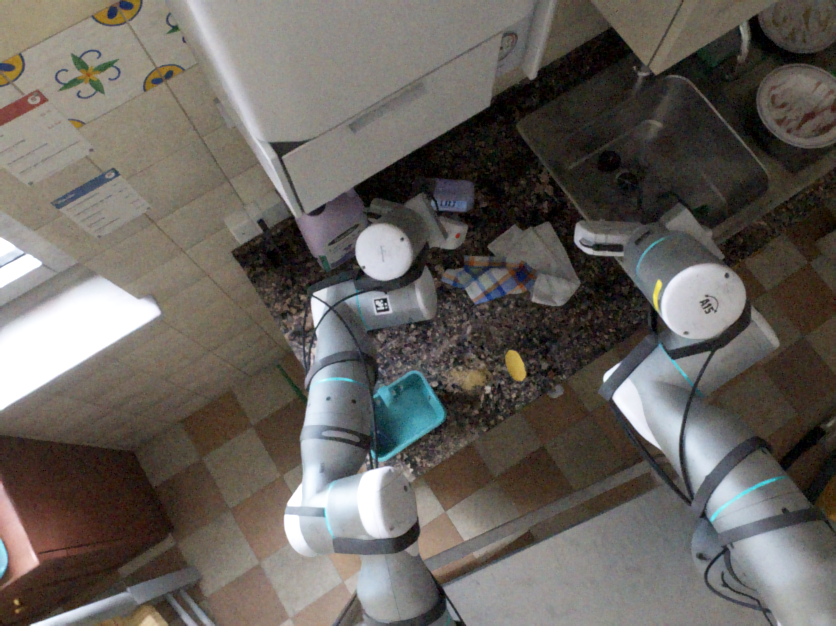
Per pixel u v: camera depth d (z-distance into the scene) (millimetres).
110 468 1994
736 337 821
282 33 565
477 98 884
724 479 759
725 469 760
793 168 1524
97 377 1581
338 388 1026
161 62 866
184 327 1624
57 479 1663
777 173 1517
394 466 1356
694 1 843
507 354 1404
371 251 1081
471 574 1382
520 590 1374
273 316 1436
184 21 681
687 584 1376
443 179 1387
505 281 1432
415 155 1501
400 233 1065
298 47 591
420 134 878
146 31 811
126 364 1617
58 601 1969
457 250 1473
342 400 1014
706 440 786
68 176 947
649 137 1732
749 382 2303
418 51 705
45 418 1610
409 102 762
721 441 779
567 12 1380
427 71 750
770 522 714
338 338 1085
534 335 1424
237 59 590
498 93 1519
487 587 1375
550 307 1440
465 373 1404
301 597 2130
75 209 1015
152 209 1131
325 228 1265
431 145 1504
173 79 904
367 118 756
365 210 1288
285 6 540
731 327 794
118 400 1782
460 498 2207
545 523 2186
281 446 2251
